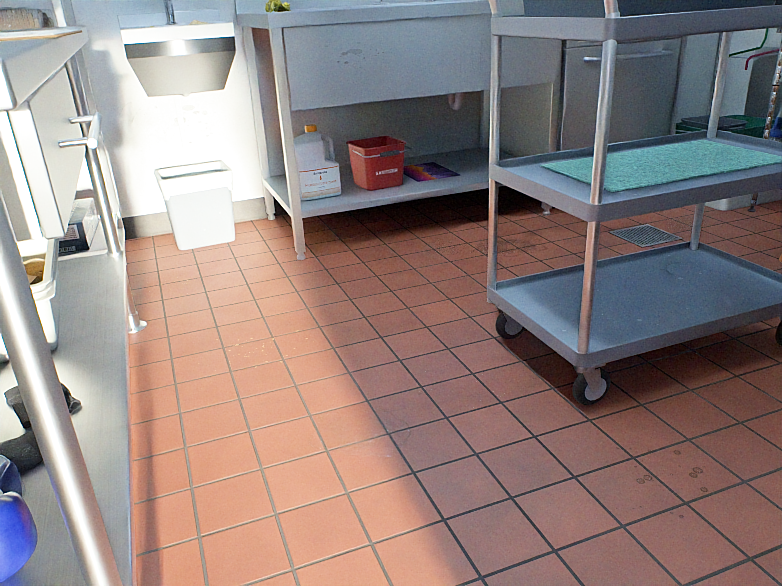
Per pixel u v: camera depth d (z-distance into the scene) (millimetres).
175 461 1459
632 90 2816
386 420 1559
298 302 2199
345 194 2658
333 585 1127
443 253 2545
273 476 1395
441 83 2471
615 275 1896
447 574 1136
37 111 667
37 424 664
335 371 1777
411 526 1243
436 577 1131
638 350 1515
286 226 2955
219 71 2526
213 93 2810
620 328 1603
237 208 3035
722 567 1119
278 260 2569
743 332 1855
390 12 2297
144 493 1367
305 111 2980
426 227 2840
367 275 2382
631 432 1468
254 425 1568
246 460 1449
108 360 1377
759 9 1270
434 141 3266
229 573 1163
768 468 1338
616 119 2844
